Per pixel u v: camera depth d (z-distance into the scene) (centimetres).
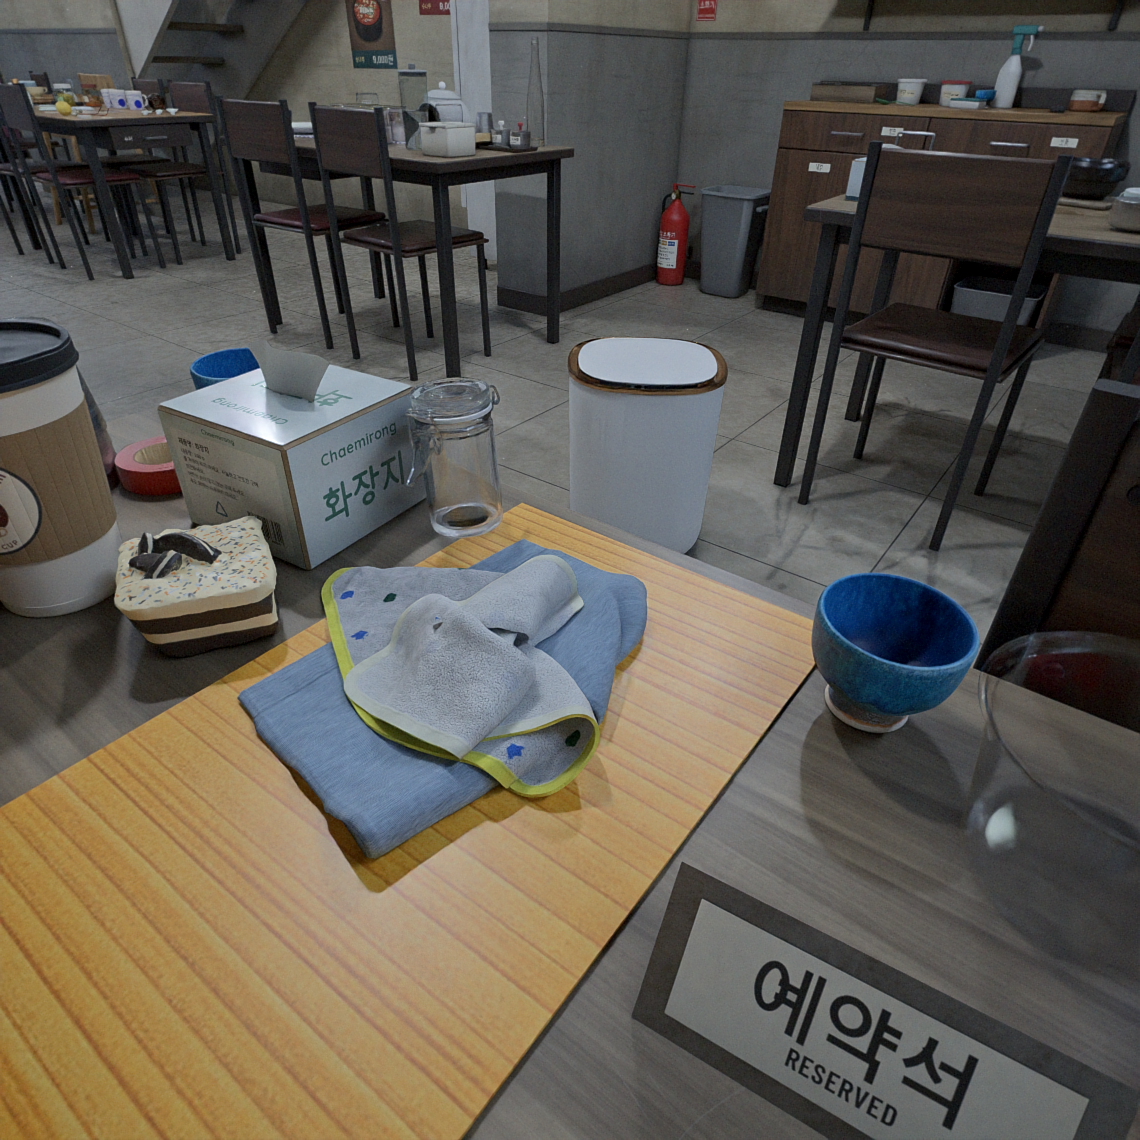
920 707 33.5
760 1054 23.6
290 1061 23.9
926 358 170.5
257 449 43.5
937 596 36.4
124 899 28.4
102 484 42.4
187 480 49.2
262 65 537.5
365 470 48.5
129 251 430.0
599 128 331.2
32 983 25.8
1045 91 289.5
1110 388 36.6
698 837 31.4
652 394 151.6
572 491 175.5
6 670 39.2
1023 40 279.7
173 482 54.7
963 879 30.0
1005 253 147.8
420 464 53.2
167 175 399.3
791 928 23.3
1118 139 285.4
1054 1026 25.5
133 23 467.3
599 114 328.0
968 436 167.8
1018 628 43.4
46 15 512.9
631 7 320.9
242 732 35.5
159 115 379.4
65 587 42.2
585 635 38.2
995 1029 20.9
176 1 439.2
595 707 35.1
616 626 39.0
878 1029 22.1
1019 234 145.0
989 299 304.7
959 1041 21.2
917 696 32.8
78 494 40.5
